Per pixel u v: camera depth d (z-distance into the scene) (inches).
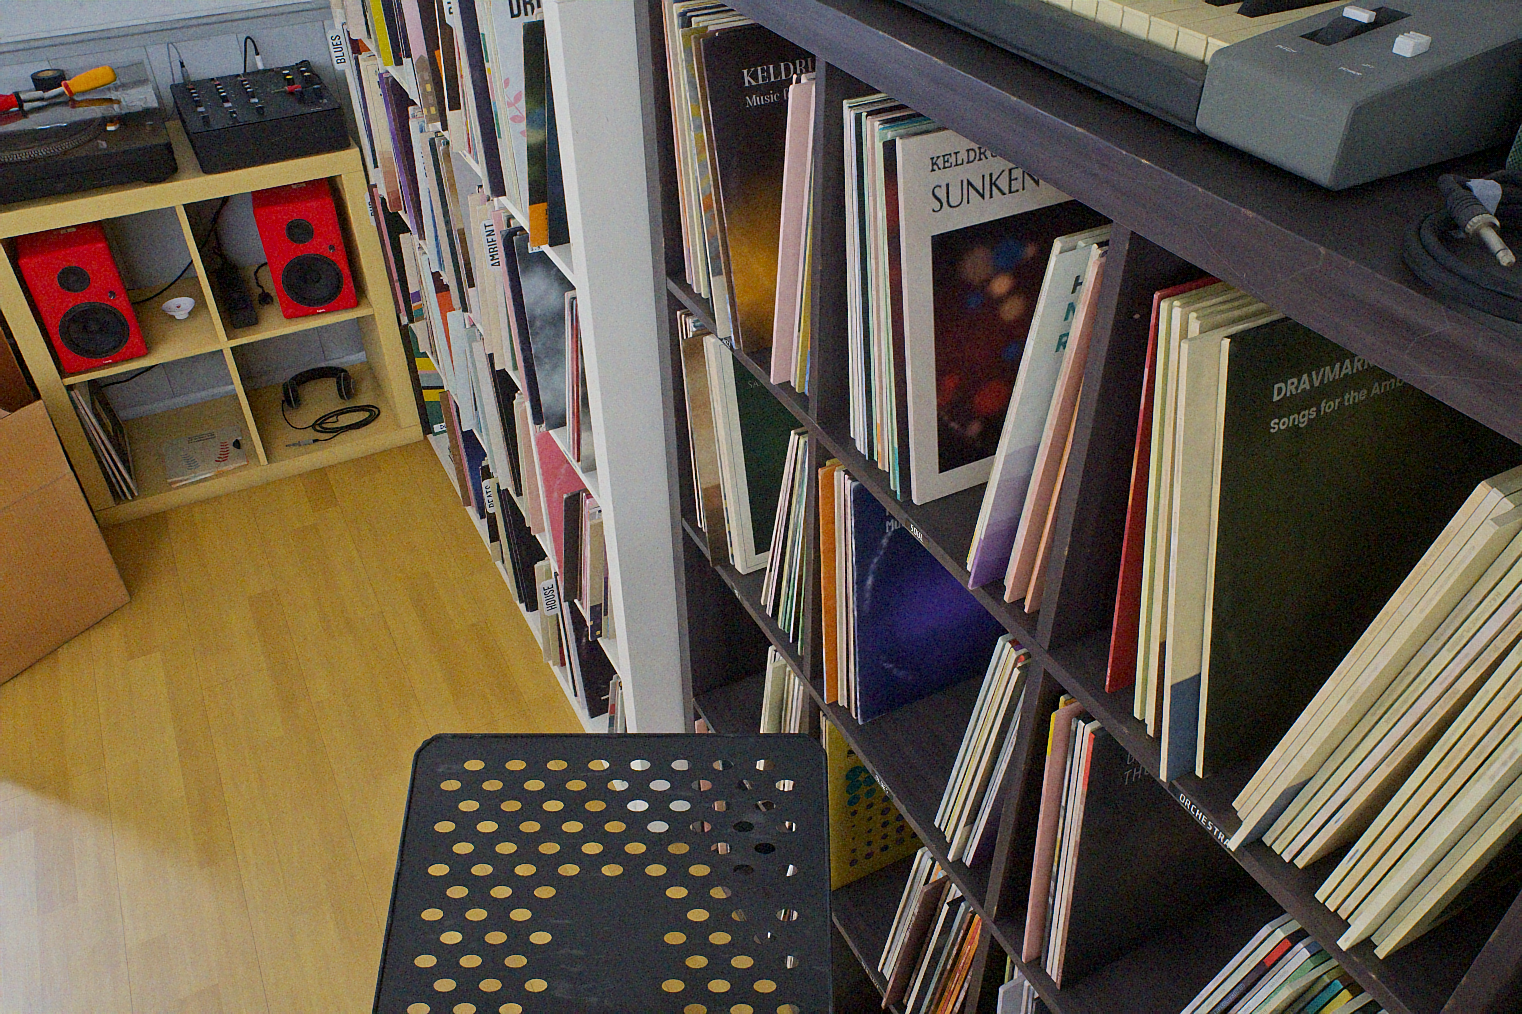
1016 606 37.49
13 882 82.31
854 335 41.80
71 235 100.79
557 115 52.63
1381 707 25.64
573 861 49.53
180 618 103.01
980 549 36.78
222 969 76.92
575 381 64.20
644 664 72.64
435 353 104.68
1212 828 31.20
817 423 45.71
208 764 90.25
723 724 71.59
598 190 53.74
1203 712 31.07
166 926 79.44
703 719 72.67
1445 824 24.22
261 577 107.10
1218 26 27.08
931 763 50.82
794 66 46.38
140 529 112.77
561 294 68.01
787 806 50.60
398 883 49.18
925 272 37.86
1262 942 31.68
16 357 114.16
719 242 48.18
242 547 110.46
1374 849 26.95
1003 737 40.87
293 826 85.65
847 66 35.99
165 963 77.31
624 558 66.99
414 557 109.00
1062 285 30.23
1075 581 34.48
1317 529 30.31
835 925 64.94
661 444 63.65
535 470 81.70
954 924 49.04
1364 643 25.70
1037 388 32.63
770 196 47.81
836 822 59.55
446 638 100.61
